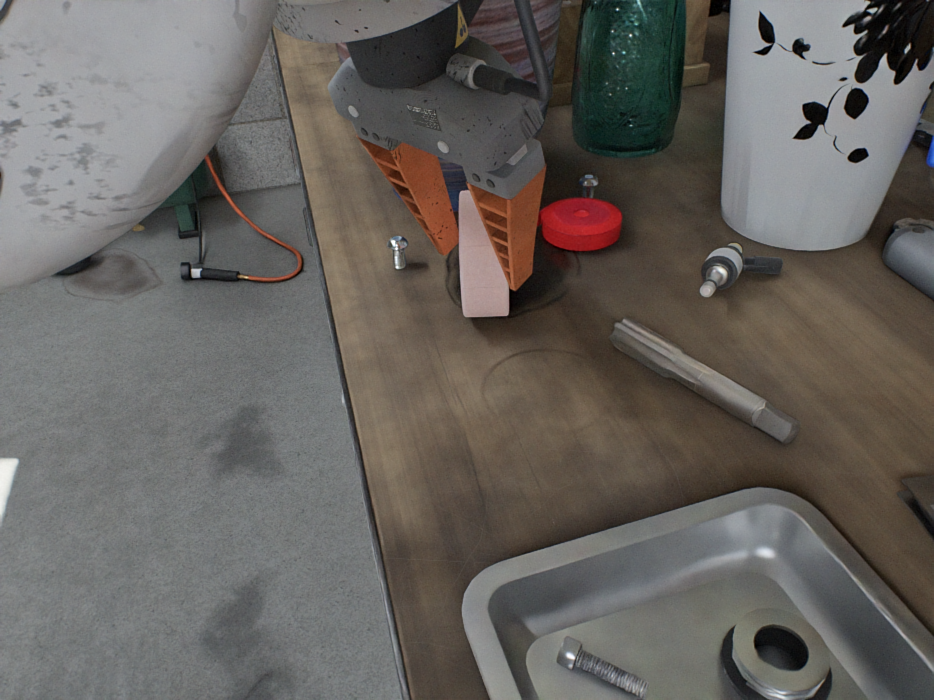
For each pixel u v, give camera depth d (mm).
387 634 1315
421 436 384
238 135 2509
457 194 547
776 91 444
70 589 1418
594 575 297
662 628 293
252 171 2586
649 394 400
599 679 279
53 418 1779
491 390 408
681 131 648
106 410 1792
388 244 493
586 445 374
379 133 378
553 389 406
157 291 2169
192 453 1670
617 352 428
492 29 461
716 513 303
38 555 1481
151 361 1925
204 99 93
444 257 513
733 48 464
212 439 1701
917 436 369
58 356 1959
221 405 1786
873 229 514
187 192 2264
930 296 447
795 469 357
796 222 486
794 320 443
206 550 1469
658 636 291
